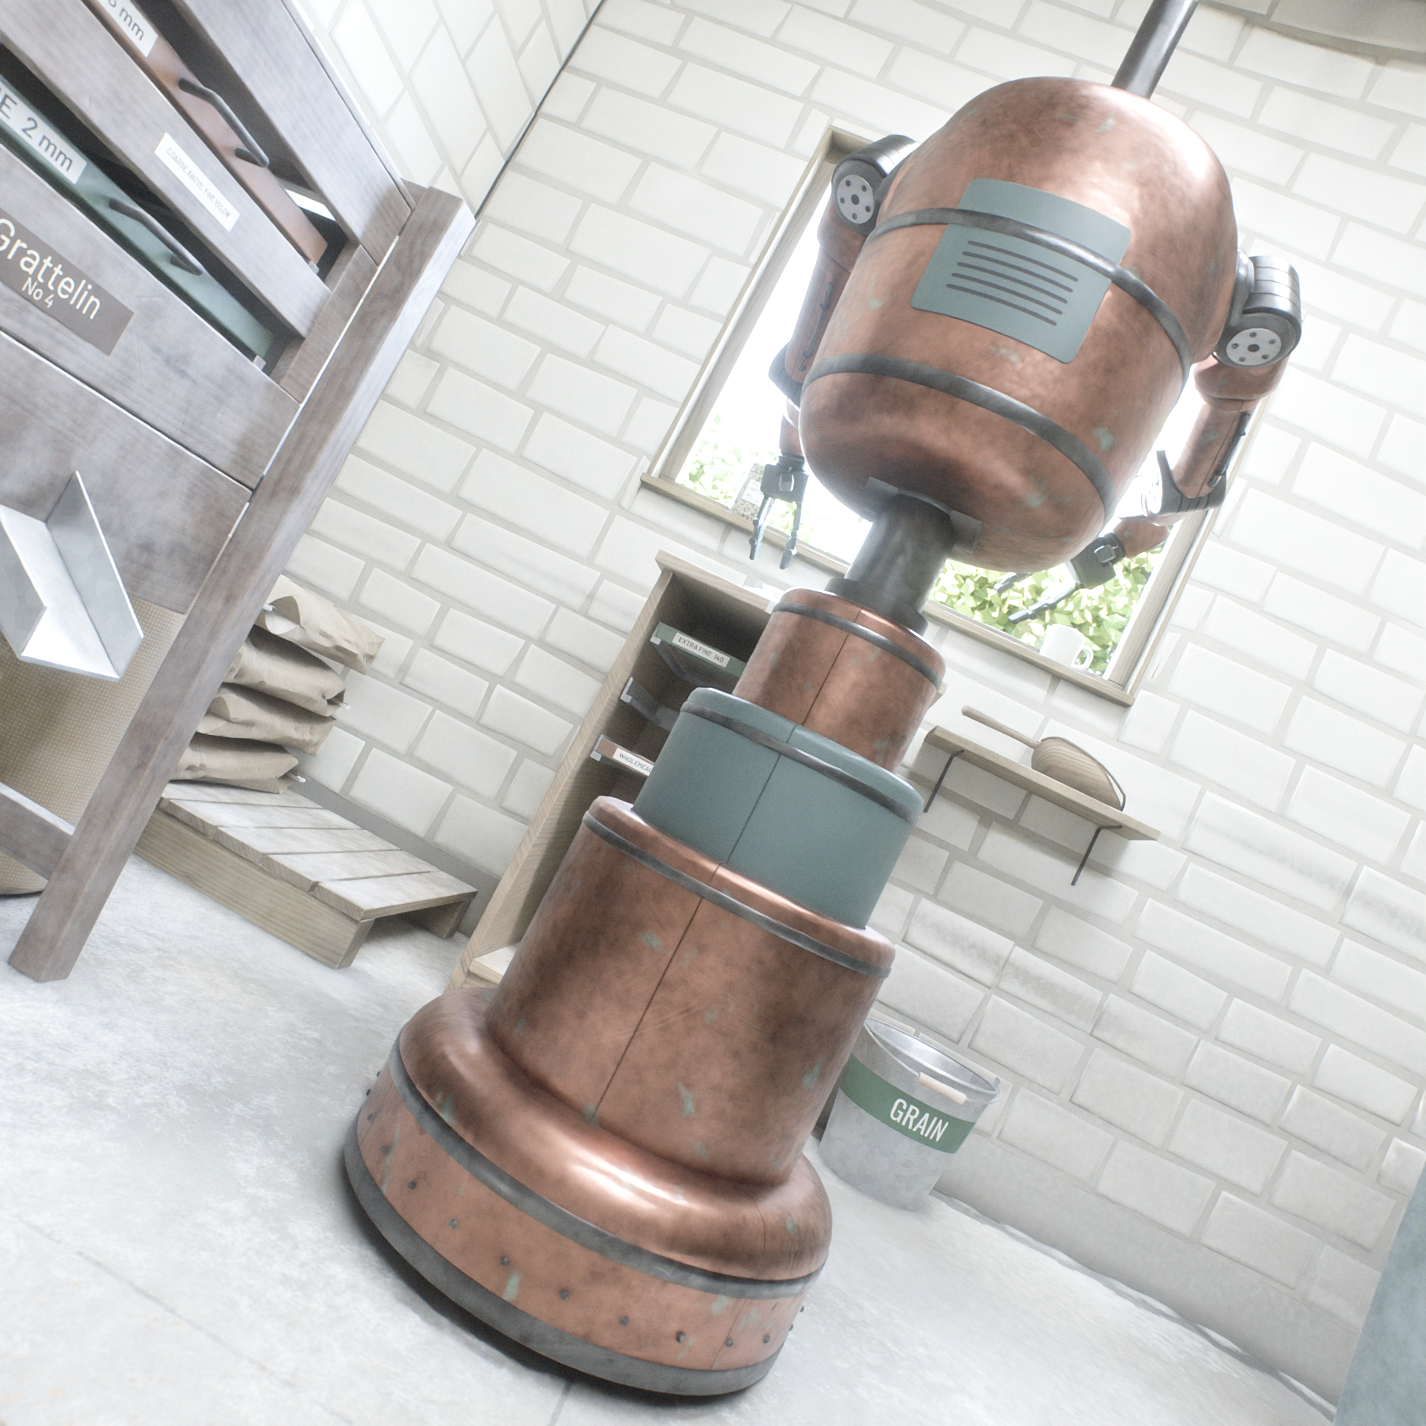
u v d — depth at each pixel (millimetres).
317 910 1694
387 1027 1552
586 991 1010
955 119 1173
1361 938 2158
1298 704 2231
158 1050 1134
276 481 1186
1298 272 2351
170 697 1164
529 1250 899
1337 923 2166
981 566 1300
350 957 1714
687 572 1869
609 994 999
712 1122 986
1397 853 2173
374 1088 1093
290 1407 728
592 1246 895
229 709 1878
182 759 1820
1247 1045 2148
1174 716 2249
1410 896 2155
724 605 1978
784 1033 1004
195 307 1031
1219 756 2230
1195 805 2224
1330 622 2243
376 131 2066
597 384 2464
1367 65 2399
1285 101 2407
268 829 1874
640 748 2319
